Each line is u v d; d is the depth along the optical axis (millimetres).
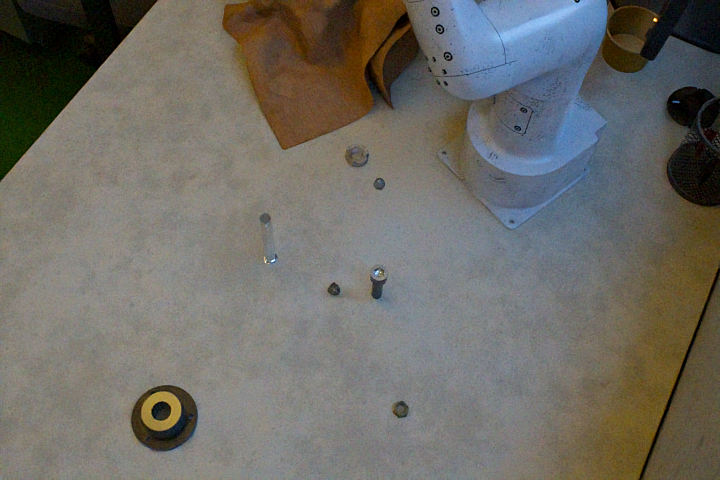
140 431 852
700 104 1057
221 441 857
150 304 923
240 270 944
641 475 871
